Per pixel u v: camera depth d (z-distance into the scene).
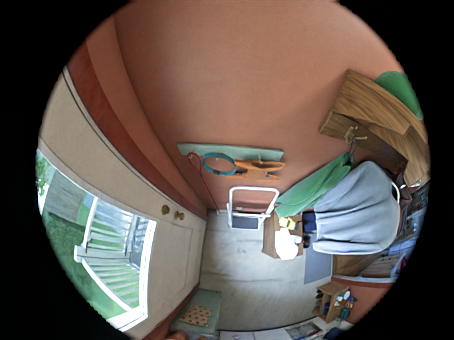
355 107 0.155
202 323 0.301
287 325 0.468
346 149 0.382
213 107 0.332
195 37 0.145
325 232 0.575
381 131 0.172
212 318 0.405
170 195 0.591
